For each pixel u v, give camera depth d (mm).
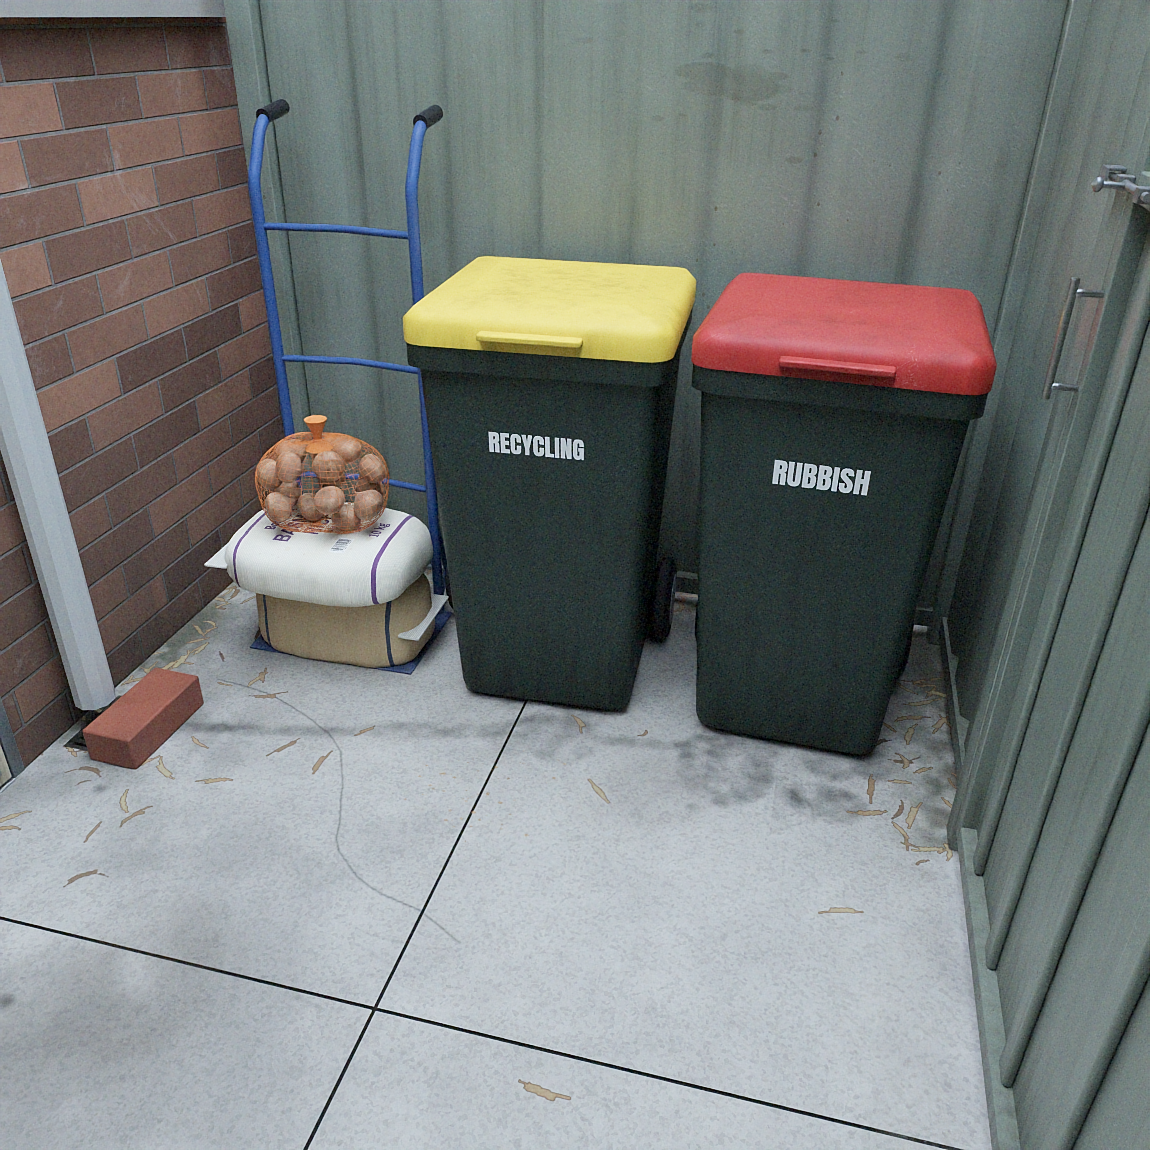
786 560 1805
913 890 1724
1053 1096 1142
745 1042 1464
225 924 1639
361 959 1583
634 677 2166
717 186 2072
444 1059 1434
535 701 2180
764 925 1653
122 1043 1449
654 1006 1515
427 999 1520
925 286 1895
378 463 2122
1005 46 1815
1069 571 1344
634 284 1833
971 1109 1379
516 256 2243
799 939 1629
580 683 2095
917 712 2165
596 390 1721
